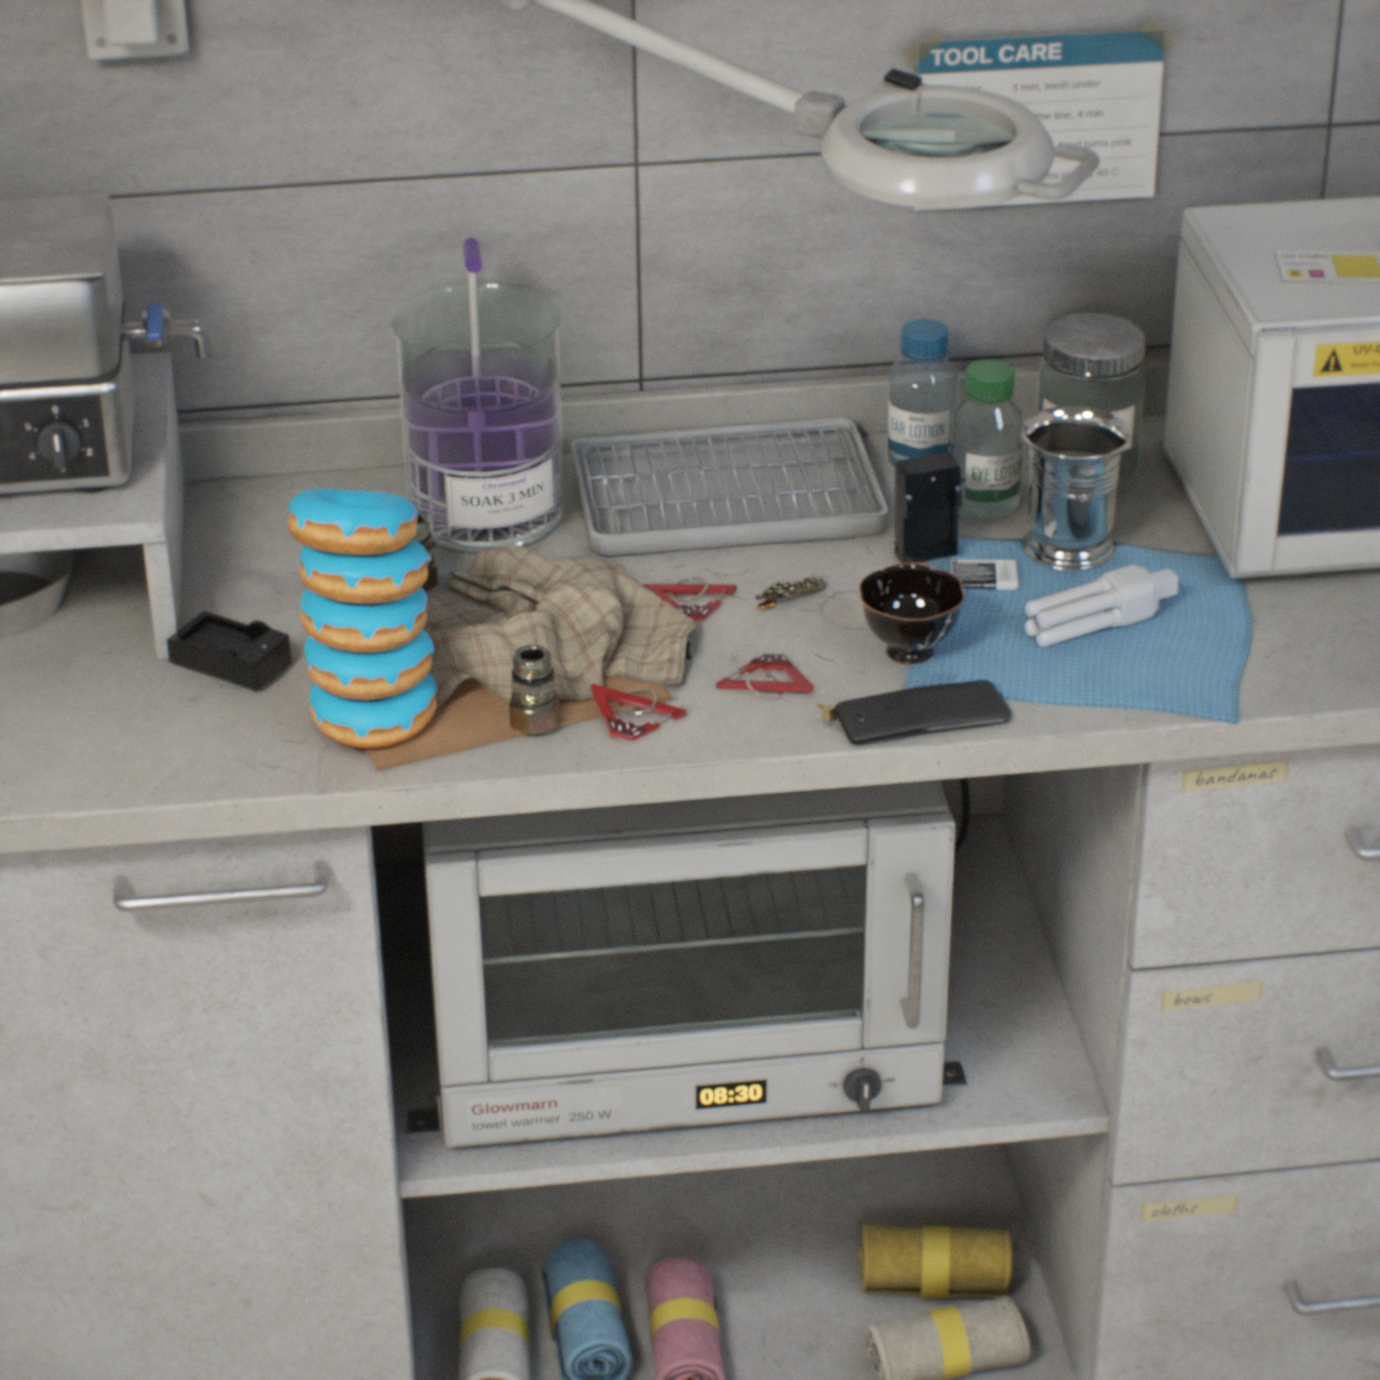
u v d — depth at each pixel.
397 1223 2.566
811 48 2.568
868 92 2.595
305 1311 2.606
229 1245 2.557
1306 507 2.592
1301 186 2.690
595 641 2.424
